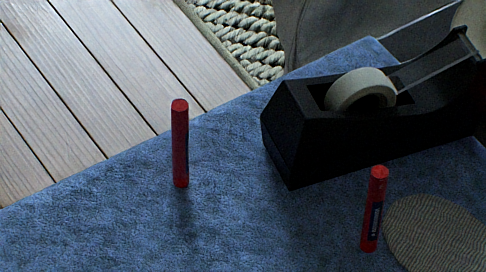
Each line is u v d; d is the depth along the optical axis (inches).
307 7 59.18
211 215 39.87
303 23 59.43
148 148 41.31
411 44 44.35
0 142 79.85
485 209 40.11
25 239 39.25
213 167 40.95
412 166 41.05
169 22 85.93
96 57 84.05
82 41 84.86
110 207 40.00
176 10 86.57
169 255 38.99
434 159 41.22
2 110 81.39
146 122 81.14
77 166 78.85
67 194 40.23
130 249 39.10
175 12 86.46
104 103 81.79
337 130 39.12
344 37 59.17
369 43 44.06
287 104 39.25
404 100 40.93
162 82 82.88
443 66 40.67
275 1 64.75
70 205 40.00
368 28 58.17
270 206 40.10
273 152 40.59
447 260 38.83
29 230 39.44
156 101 81.95
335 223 39.75
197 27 85.62
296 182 40.05
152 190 40.40
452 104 40.16
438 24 44.91
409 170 40.95
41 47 84.49
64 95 82.14
